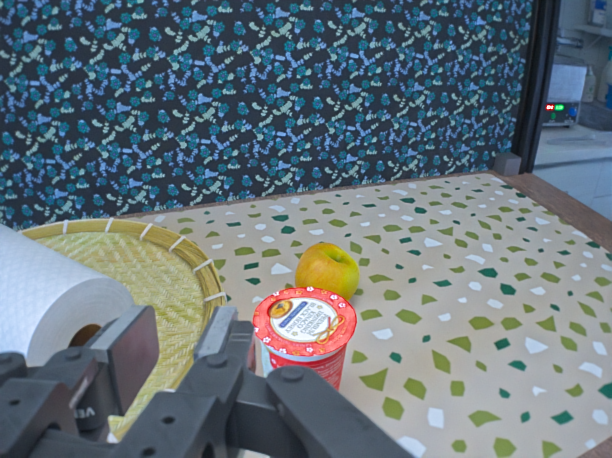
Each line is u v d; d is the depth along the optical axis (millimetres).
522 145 785
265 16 578
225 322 126
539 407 333
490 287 491
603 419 311
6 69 501
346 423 76
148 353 135
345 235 600
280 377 93
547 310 449
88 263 517
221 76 602
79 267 331
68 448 66
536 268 523
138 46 547
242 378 99
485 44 695
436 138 757
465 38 680
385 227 620
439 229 614
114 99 571
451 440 313
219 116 629
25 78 516
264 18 579
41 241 539
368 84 672
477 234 601
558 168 1064
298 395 86
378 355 401
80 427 97
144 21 534
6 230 370
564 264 529
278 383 91
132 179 633
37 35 496
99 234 557
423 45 666
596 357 378
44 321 275
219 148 652
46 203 607
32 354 269
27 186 585
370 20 623
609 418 310
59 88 539
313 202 690
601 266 522
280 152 684
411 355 400
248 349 118
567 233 602
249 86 620
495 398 347
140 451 60
